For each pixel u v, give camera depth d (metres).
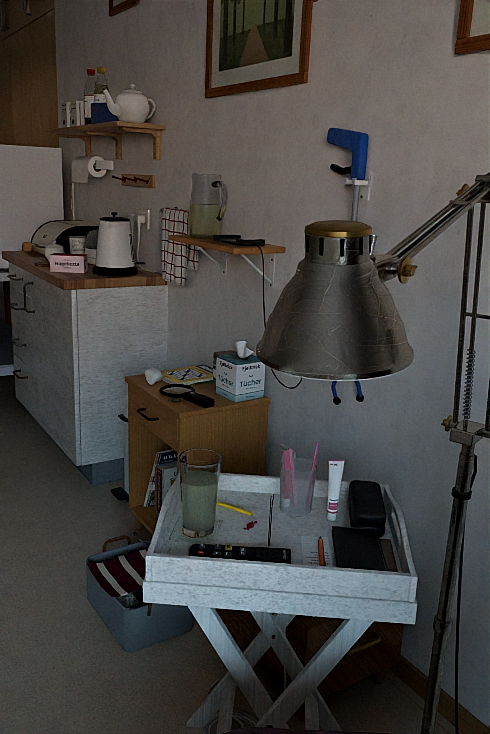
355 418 1.814
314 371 0.599
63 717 1.587
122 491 2.630
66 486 2.748
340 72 1.714
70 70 3.399
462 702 1.597
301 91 1.855
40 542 2.327
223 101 2.203
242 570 1.106
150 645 1.837
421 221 1.539
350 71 1.682
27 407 3.298
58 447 3.131
